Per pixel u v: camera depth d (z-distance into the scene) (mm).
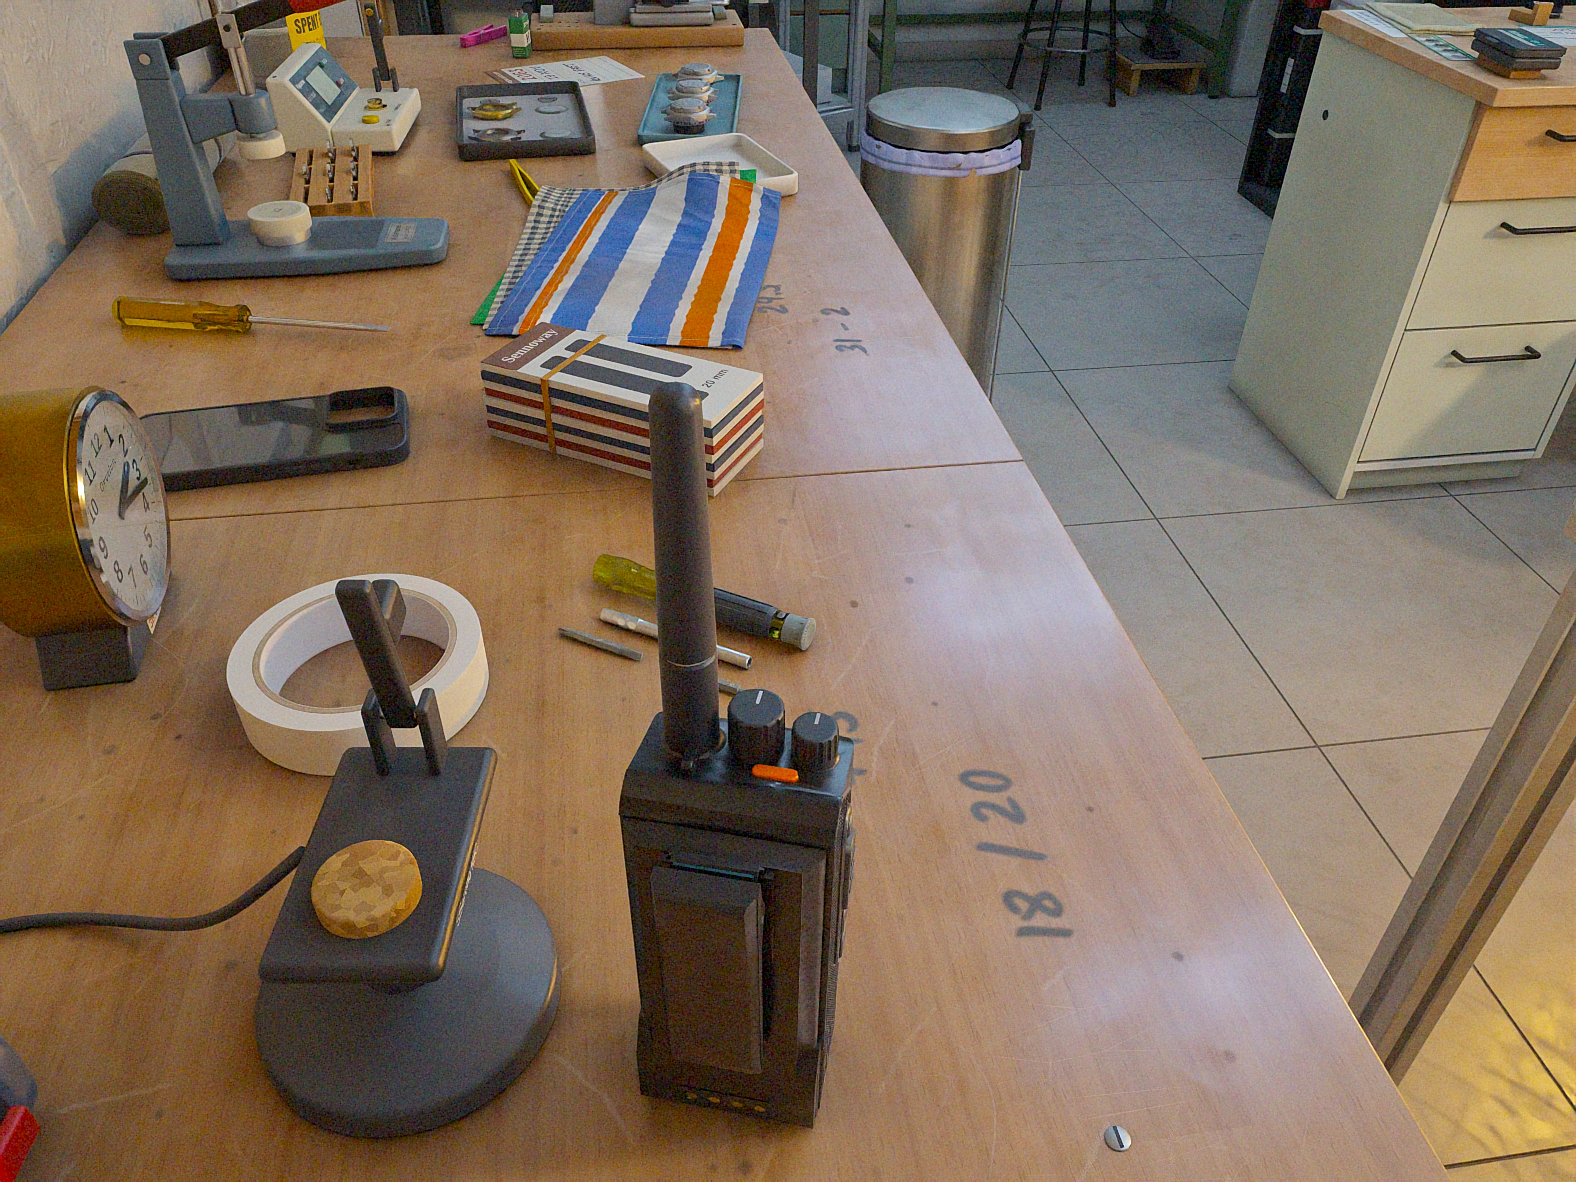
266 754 478
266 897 427
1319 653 1895
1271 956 413
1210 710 1785
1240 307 2951
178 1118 361
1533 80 1782
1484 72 1815
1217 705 1794
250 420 678
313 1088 353
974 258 2002
